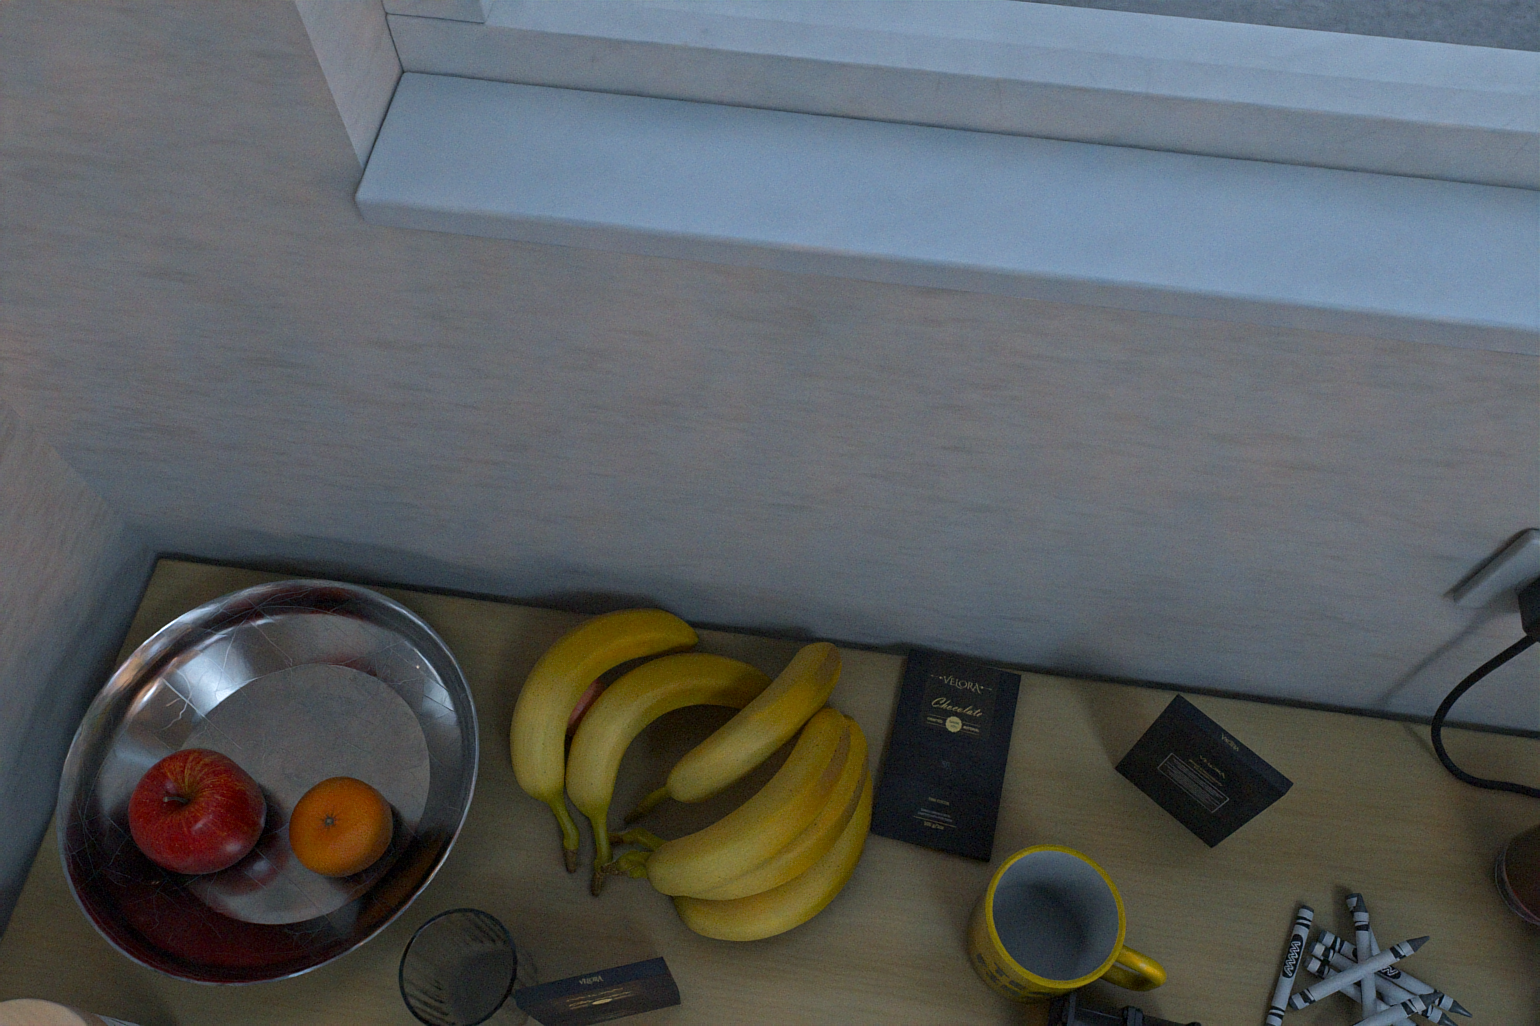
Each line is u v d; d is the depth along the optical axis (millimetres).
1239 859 817
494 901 803
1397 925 798
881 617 868
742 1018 771
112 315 661
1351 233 513
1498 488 623
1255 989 780
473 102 546
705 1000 776
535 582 899
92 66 499
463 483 777
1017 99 524
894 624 876
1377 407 578
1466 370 546
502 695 869
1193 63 521
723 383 637
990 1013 773
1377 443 603
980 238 511
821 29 530
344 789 787
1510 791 837
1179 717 731
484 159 531
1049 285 508
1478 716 875
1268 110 511
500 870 813
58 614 843
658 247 521
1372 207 520
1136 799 836
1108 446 639
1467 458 604
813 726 775
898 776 834
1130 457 645
